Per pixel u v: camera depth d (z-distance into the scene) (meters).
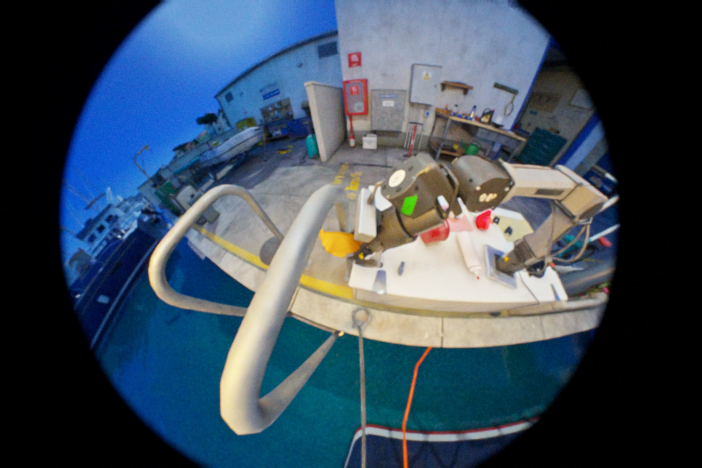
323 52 2.067
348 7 0.694
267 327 0.081
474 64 0.785
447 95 1.336
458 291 0.288
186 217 0.218
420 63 1.127
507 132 0.931
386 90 1.519
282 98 3.322
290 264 0.117
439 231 0.352
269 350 0.075
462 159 0.111
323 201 0.174
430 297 0.301
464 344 0.392
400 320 0.573
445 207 0.511
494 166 0.090
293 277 0.114
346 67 1.489
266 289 0.098
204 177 3.716
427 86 1.276
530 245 0.169
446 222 0.353
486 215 0.386
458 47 0.718
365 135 2.318
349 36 1.060
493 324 0.393
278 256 0.120
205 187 2.804
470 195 0.098
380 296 0.417
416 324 0.540
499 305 0.265
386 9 0.633
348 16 0.806
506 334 0.324
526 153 1.667
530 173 0.072
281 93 3.177
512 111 0.894
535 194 0.070
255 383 0.054
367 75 1.531
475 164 0.095
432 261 0.371
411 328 0.532
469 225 0.426
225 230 1.398
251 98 3.357
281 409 0.080
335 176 1.831
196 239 1.198
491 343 0.335
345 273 0.917
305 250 0.133
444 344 0.429
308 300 0.715
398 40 0.957
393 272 0.373
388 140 2.412
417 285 0.332
